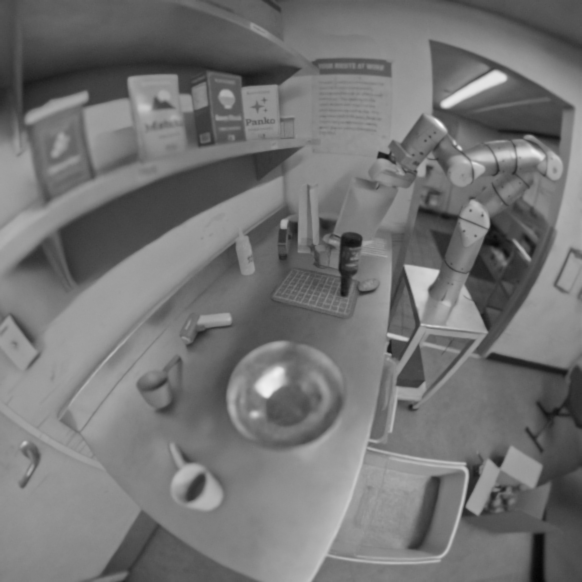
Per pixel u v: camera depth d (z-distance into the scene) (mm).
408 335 1671
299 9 447
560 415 516
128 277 511
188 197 641
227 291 796
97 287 424
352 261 613
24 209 187
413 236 3159
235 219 920
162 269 623
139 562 349
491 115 1622
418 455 952
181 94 441
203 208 722
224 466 354
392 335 1686
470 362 1379
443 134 434
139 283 551
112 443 353
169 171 279
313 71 611
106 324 465
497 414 988
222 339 620
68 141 140
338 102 828
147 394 399
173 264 662
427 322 708
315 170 1131
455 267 678
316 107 885
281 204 1306
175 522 241
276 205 1247
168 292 668
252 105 566
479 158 379
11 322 182
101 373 436
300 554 208
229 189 823
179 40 221
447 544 213
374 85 697
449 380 1300
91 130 266
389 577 360
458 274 682
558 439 509
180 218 638
